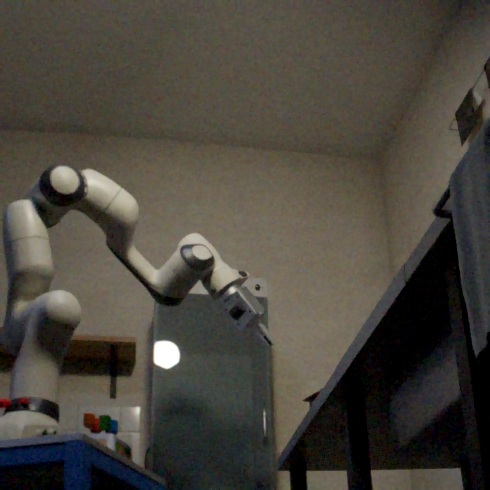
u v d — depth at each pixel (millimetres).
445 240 1093
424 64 3010
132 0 2471
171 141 3217
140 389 2757
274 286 3125
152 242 3004
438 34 2863
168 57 2761
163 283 1966
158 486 1679
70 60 2672
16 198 2854
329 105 3166
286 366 3007
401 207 3247
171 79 2874
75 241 2882
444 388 1305
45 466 1355
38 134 2996
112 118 3019
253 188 3272
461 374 1066
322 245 3282
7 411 1515
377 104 3202
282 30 2733
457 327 1085
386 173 3467
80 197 1750
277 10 2638
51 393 1586
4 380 2573
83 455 1339
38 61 2639
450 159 2763
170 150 3198
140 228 3008
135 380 2763
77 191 1720
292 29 2737
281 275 3156
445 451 1541
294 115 3194
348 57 2918
